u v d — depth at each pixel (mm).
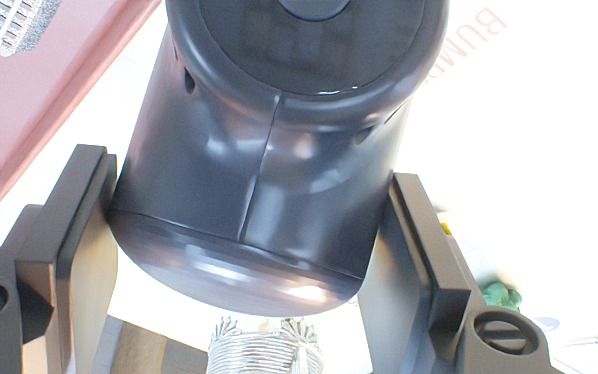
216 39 93
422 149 334
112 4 270
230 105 95
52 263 90
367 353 534
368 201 113
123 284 468
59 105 291
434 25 97
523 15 266
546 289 436
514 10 265
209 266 102
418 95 305
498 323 96
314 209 105
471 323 94
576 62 284
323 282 108
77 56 293
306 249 104
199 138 103
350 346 526
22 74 305
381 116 98
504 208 369
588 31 270
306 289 107
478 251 405
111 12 272
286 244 103
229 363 400
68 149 352
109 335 2137
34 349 88
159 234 104
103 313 123
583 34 272
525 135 321
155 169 106
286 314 114
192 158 104
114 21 272
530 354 90
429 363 98
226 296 108
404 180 126
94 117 331
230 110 96
